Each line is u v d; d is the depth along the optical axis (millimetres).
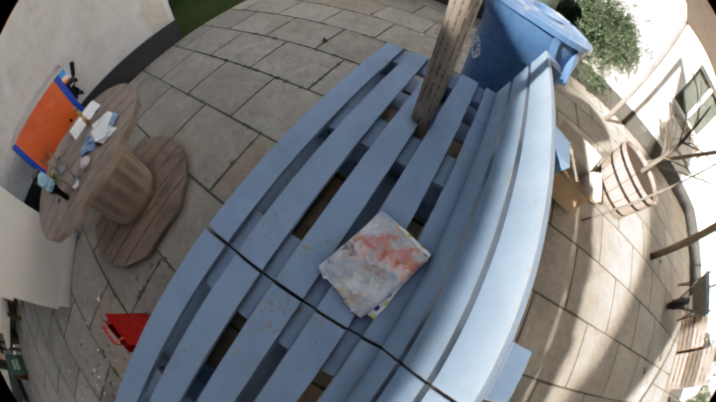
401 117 867
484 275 434
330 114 847
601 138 1688
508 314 301
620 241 1219
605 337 916
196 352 496
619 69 1527
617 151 1175
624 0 791
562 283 1073
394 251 648
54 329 541
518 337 953
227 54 1642
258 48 1675
